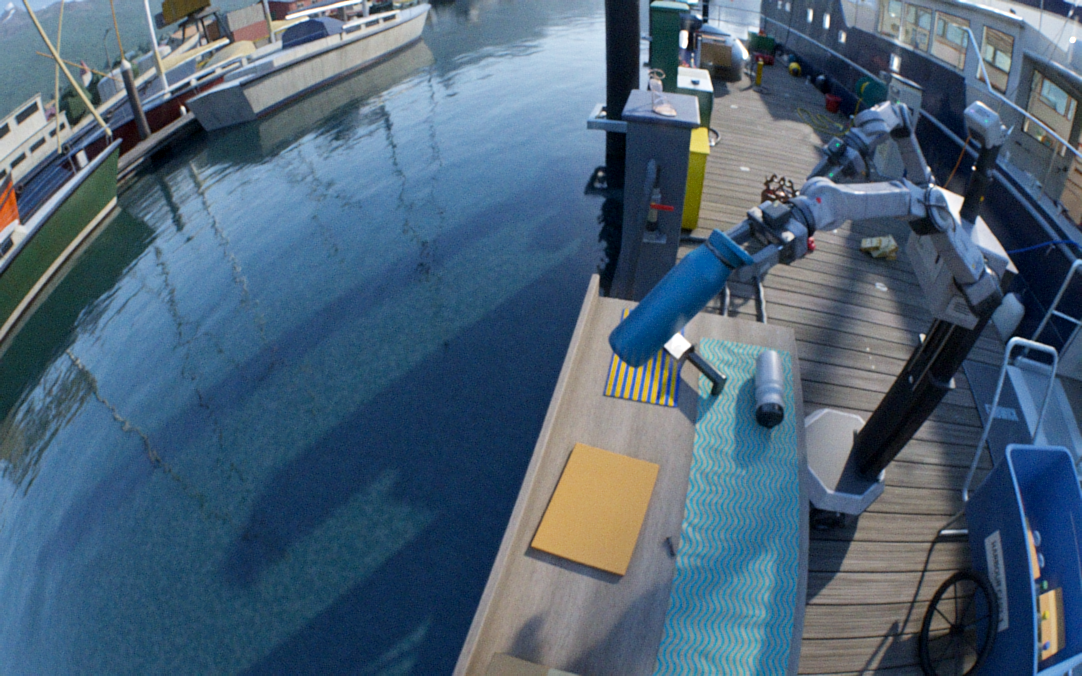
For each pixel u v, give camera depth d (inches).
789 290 103.25
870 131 28.32
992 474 40.40
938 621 42.76
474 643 25.49
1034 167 104.84
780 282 105.57
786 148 171.40
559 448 39.83
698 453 38.17
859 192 23.43
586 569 31.84
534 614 29.52
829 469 58.74
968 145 111.91
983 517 39.97
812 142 179.82
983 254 26.93
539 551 33.19
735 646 25.78
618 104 193.05
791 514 32.71
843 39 239.75
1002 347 81.88
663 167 69.16
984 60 171.67
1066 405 62.17
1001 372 43.74
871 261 111.10
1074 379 67.03
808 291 102.66
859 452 58.72
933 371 41.21
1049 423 60.97
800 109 221.78
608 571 31.32
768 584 28.81
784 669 23.55
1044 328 75.25
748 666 24.42
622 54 174.71
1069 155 85.65
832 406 78.55
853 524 60.36
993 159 24.65
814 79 316.25
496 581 28.72
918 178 37.19
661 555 32.03
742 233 25.43
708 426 40.04
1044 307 75.20
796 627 25.79
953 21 178.33
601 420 41.61
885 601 49.08
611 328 49.88
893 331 90.68
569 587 30.90
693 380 44.02
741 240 25.80
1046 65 58.73
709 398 42.25
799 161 161.45
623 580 30.92
